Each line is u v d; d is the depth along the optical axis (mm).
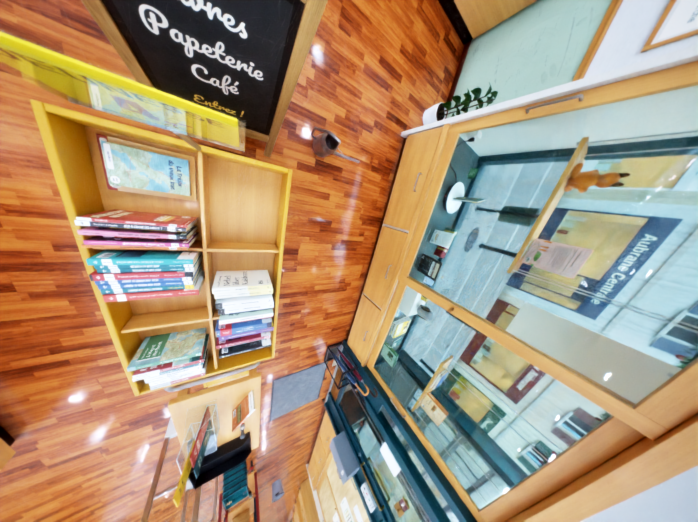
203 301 668
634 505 831
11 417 986
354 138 1438
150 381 580
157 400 1454
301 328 2029
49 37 612
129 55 484
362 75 1263
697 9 725
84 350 1055
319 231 1634
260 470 3004
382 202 1890
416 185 1526
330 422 2971
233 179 563
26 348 911
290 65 518
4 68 591
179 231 440
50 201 768
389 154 1684
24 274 809
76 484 1365
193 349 608
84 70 130
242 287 592
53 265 850
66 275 889
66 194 340
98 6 371
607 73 670
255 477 2510
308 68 1082
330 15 1022
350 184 1600
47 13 591
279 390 2292
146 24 415
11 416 984
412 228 1566
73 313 962
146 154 421
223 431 947
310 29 419
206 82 590
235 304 603
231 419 941
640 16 849
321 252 1742
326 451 3112
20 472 1120
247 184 591
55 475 1249
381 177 1748
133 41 454
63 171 328
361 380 2036
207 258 547
